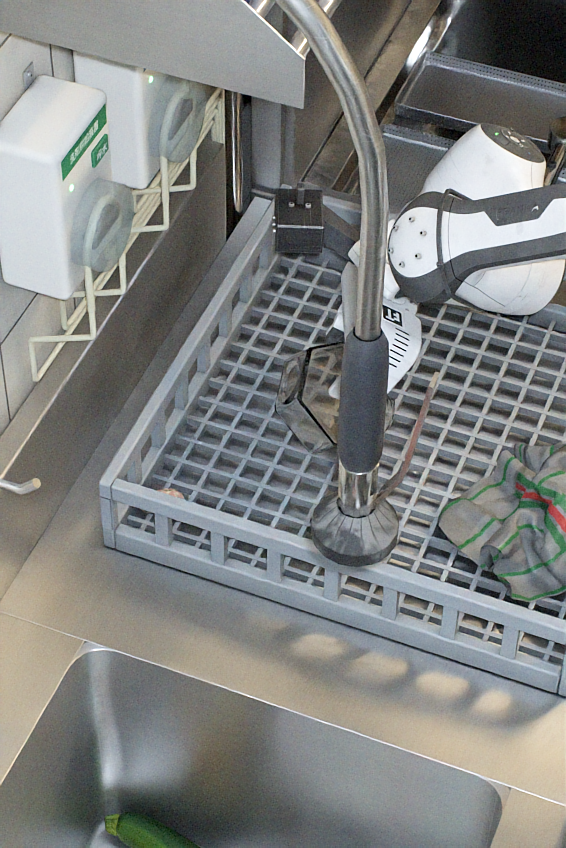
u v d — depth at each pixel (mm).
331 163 2375
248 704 1829
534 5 2697
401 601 1881
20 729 1792
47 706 1813
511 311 1769
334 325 1982
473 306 1737
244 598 1901
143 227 1907
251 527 1835
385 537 1298
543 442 2051
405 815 1854
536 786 1754
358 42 2426
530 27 2725
